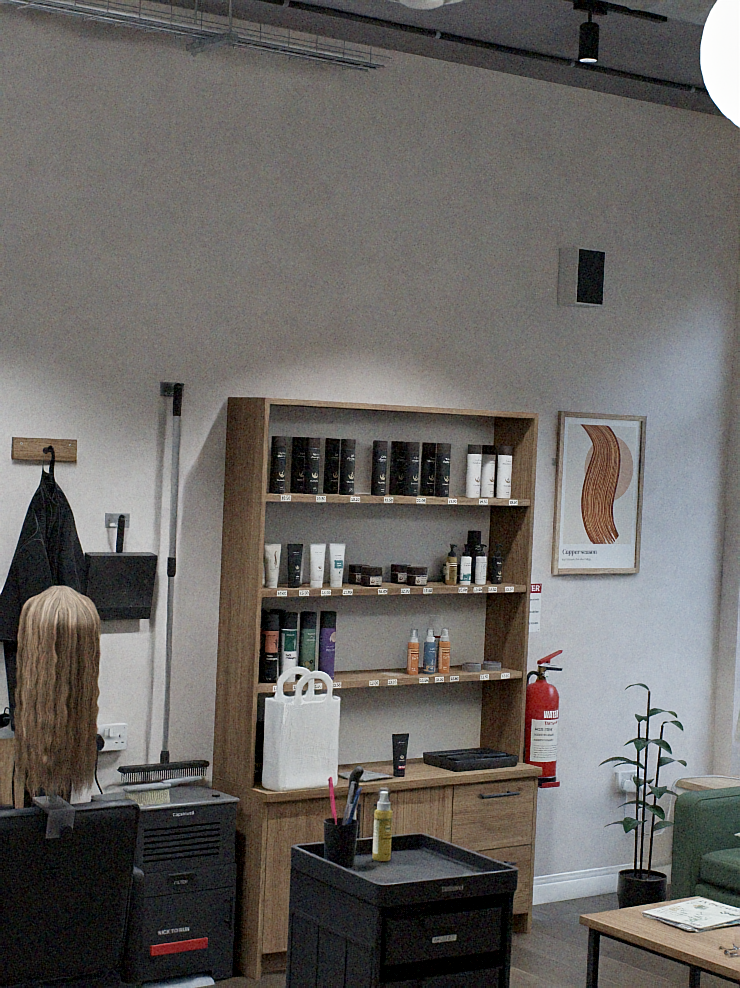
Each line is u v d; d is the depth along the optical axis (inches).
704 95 278.96
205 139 238.98
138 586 234.15
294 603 250.47
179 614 240.10
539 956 250.91
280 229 246.56
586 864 285.97
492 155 267.83
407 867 162.09
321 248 250.67
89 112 228.87
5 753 214.73
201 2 232.69
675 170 290.22
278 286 246.81
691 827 248.26
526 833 260.83
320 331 251.24
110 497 233.23
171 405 237.88
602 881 287.34
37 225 225.42
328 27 243.76
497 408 270.72
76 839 176.75
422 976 163.86
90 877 179.07
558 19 233.51
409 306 260.12
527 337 273.53
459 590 256.15
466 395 267.10
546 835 280.66
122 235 232.45
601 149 280.58
